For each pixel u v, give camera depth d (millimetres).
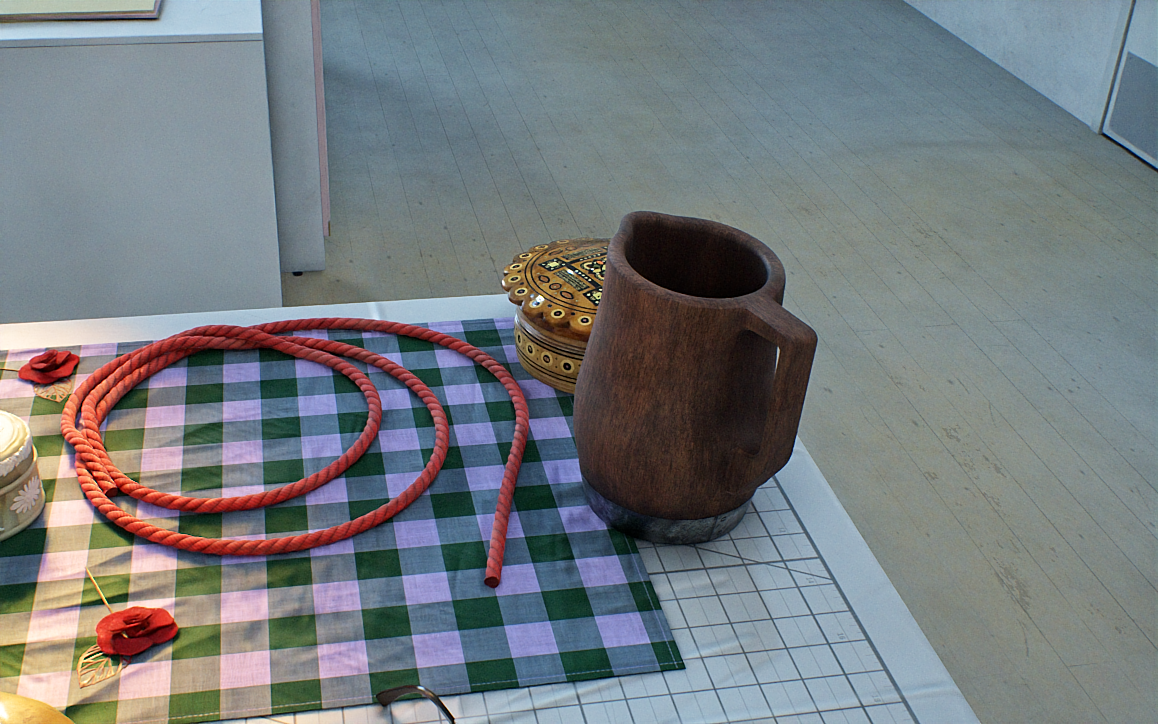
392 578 822
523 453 941
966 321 3111
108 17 2492
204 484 900
